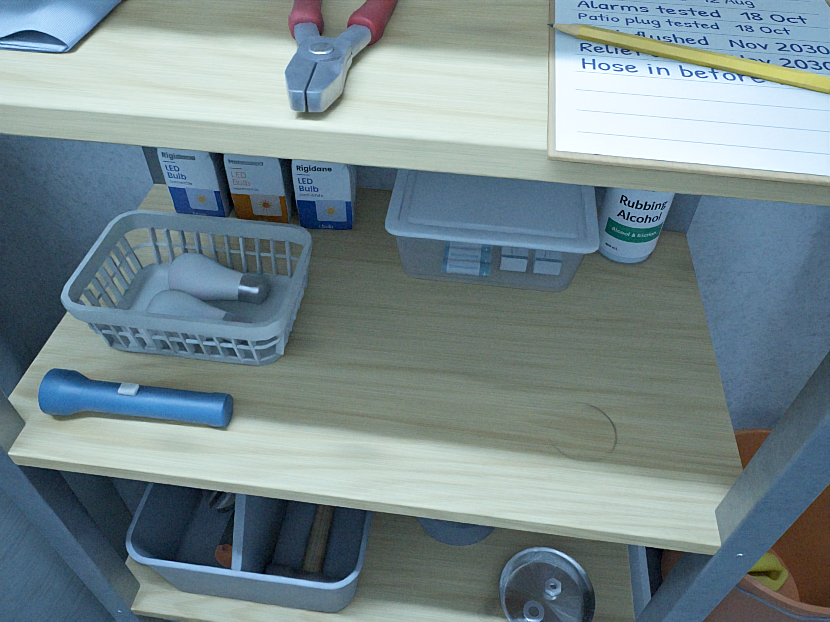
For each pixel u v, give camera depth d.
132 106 0.289
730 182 0.272
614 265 0.698
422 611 0.779
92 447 0.537
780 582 1.008
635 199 0.638
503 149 0.275
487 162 0.280
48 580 0.847
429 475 0.523
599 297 0.664
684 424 0.560
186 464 0.527
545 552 0.800
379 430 0.552
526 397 0.577
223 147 0.293
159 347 0.588
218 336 0.551
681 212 0.719
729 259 0.818
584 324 0.638
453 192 0.658
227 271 0.629
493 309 0.651
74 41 0.324
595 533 0.498
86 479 0.946
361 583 0.800
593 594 0.762
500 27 0.350
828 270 0.810
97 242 0.606
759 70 0.304
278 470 0.525
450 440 0.546
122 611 0.779
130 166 0.837
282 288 0.661
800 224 0.769
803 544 1.022
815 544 1.000
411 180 0.677
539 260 0.670
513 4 0.372
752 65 0.305
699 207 0.770
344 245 0.714
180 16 0.355
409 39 0.339
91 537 0.673
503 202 0.648
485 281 0.678
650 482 0.522
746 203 0.758
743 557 0.489
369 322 0.636
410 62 0.321
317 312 0.645
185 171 0.698
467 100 0.297
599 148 0.265
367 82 0.307
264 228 0.630
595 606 0.785
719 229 0.788
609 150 0.264
